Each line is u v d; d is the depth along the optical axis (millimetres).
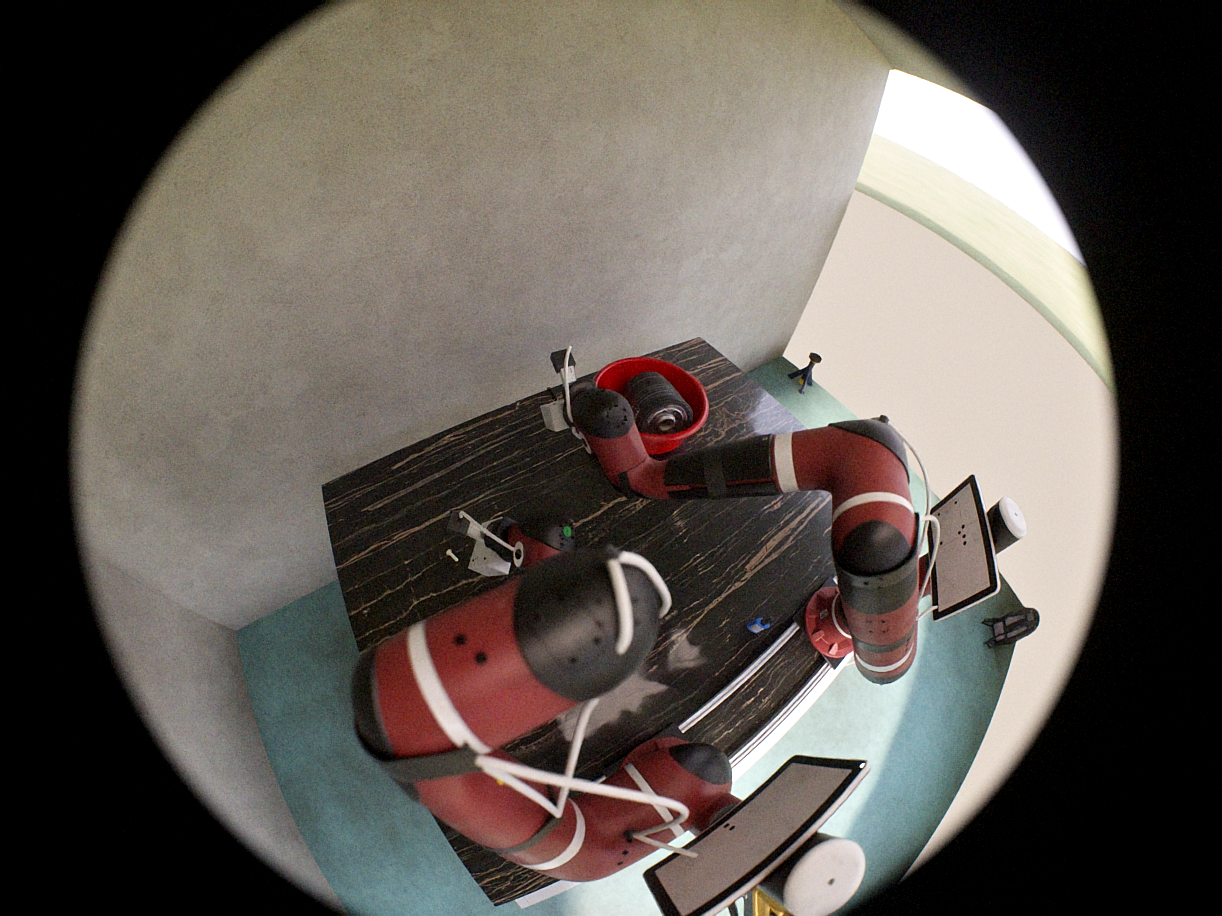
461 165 748
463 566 922
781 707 724
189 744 558
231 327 638
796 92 1004
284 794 847
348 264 760
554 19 524
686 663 802
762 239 1678
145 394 524
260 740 968
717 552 995
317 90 402
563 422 773
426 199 766
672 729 681
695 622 869
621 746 674
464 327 1134
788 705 710
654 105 860
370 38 373
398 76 485
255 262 587
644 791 347
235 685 1042
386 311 926
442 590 874
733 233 1527
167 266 416
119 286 332
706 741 681
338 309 825
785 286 2182
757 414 1357
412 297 948
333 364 922
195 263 471
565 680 191
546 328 1349
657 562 969
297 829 748
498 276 1072
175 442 665
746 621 871
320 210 617
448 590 876
